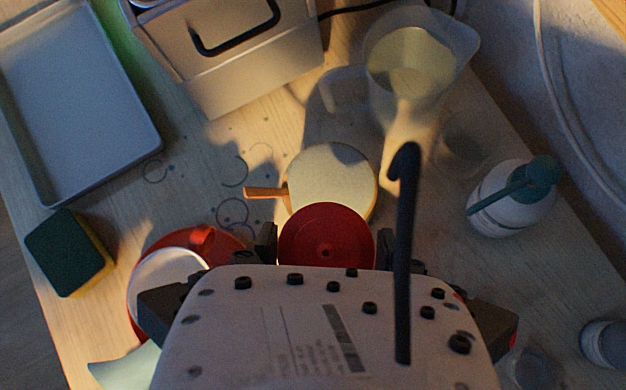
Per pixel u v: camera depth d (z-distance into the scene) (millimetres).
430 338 139
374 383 96
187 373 120
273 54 550
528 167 410
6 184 648
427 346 135
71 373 580
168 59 479
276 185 606
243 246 565
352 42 641
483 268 556
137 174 631
